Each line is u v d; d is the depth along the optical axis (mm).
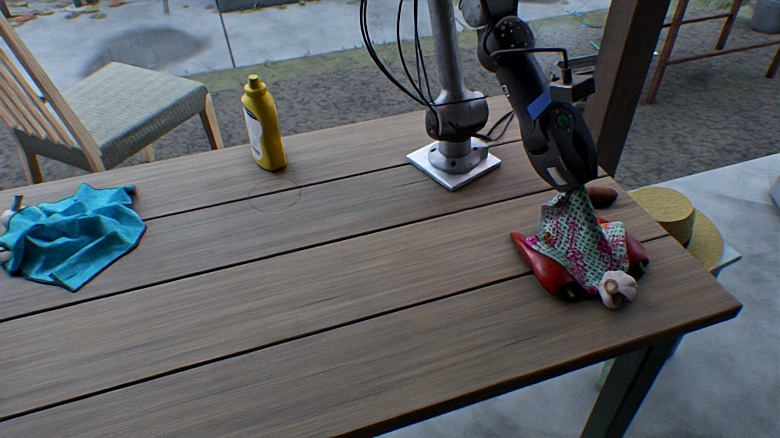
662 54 2609
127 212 1003
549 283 859
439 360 789
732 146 2489
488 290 885
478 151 1109
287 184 1095
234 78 3026
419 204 1045
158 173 1127
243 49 3295
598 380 1575
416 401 742
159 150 2521
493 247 957
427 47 3284
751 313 1789
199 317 852
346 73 3053
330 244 968
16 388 764
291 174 1119
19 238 918
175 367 786
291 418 726
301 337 826
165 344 815
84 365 790
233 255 950
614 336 816
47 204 1029
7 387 765
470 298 873
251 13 3704
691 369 1638
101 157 1731
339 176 1112
